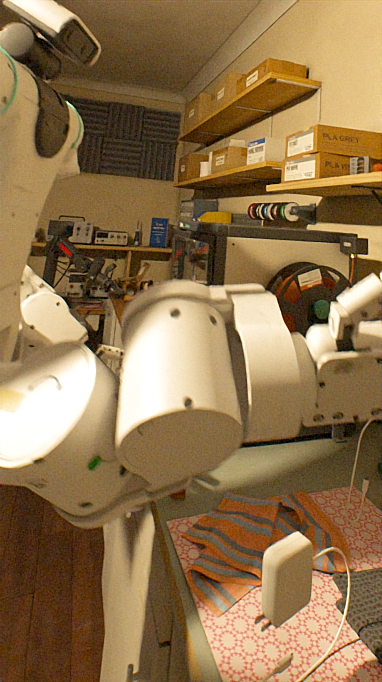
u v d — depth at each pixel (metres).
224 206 2.424
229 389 0.262
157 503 0.670
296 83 1.535
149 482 0.275
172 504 0.670
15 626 1.370
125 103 3.483
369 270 1.185
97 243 3.031
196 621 0.478
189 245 2.603
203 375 0.256
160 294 0.303
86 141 3.336
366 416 0.312
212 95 2.517
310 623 0.483
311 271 0.877
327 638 0.467
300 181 1.167
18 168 0.515
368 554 0.592
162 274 3.395
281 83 1.561
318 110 1.555
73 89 3.403
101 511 0.277
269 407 0.260
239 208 2.196
